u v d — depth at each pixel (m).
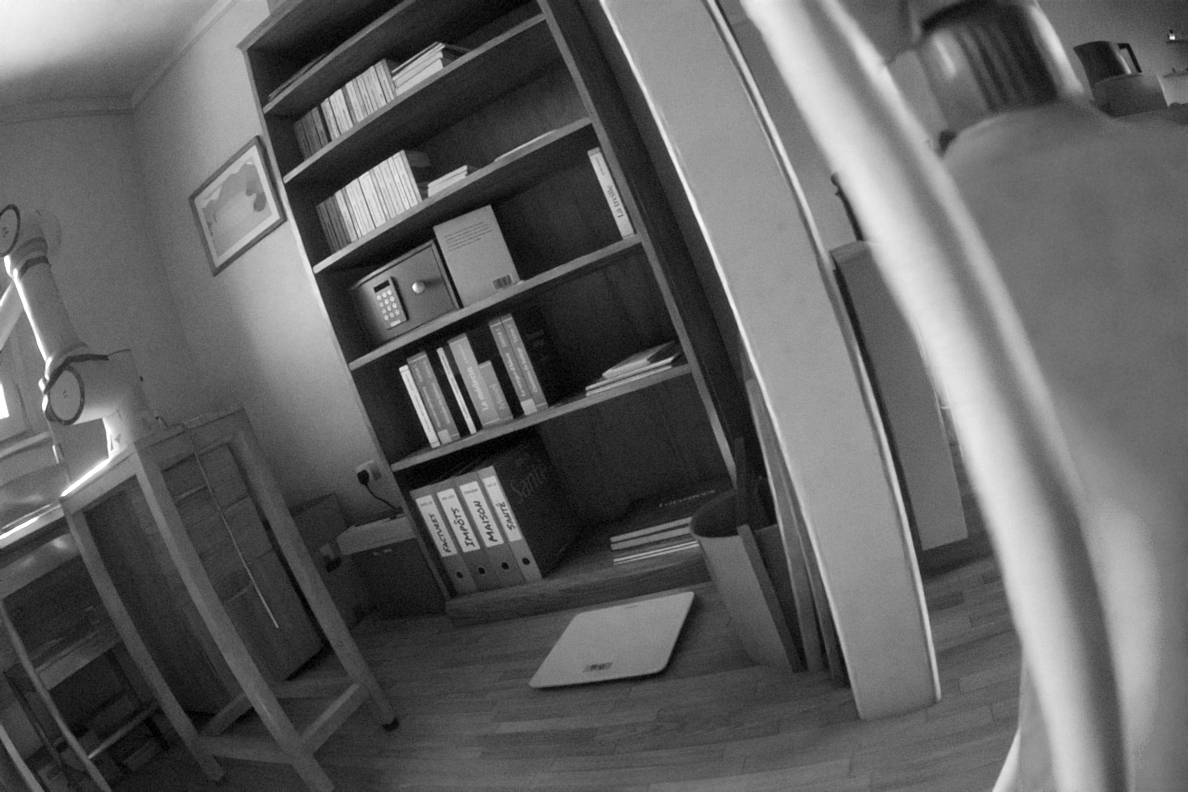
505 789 0.990
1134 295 0.183
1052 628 0.144
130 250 2.156
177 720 1.180
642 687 1.174
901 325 0.832
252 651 1.653
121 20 1.594
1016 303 0.217
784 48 0.177
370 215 1.632
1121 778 0.138
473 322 1.867
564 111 1.647
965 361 0.148
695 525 1.146
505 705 1.279
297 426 2.275
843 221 4.578
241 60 1.942
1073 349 0.195
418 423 1.883
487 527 1.686
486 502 1.665
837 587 0.794
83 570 1.555
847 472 0.752
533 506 1.744
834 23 0.165
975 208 0.244
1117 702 0.140
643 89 0.711
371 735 1.313
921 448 0.867
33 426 1.615
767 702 0.983
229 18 1.910
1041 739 0.277
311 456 2.291
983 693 0.764
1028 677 0.348
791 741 0.866
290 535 1.239
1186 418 0.155
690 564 1.511
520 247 1.794
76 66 1.646
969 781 0.627
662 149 1.630
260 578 1.771
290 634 1.802
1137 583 0.169
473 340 1.632
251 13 1.875
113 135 2.086
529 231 1.773
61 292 1.810
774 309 0.728
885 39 0.312
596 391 1.505
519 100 1.673
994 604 0.942
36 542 1.412
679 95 0.690
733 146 0.690
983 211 0.240
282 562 2.002
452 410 1.692
